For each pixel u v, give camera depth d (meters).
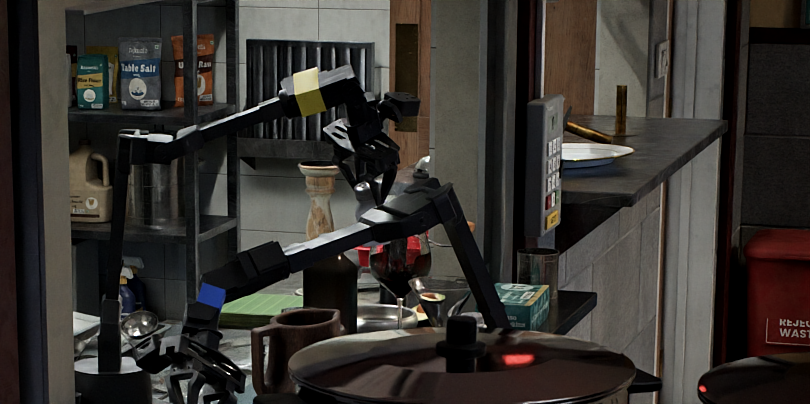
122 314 8.288
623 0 6.037
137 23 8.391
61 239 2.586
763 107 7.704
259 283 3.142
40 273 2.556
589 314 5.540
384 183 3.614
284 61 8.086
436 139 4.635
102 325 3.564
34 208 2.540
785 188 7.740
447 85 4.602
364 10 8.092
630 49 6.060
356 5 8.098
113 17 8.418
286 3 8.183
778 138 7.710
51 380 2.590
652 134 5.738
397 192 5.007
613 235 5.741
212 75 8.339
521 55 4.629
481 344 1.553
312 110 3.529
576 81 7.315
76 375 3.598
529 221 4.676
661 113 6.242
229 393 3.091
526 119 4.631
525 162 4.653
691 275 7.327
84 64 8.133
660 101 6.214
